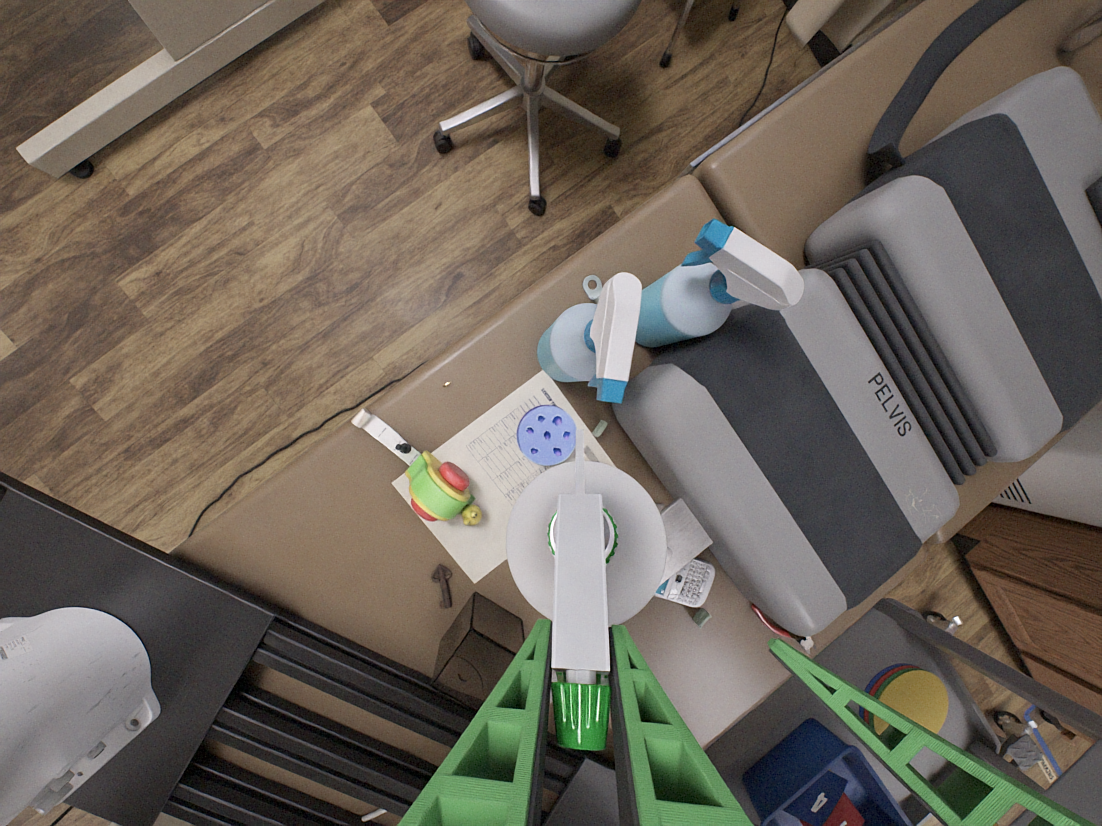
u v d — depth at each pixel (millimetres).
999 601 1327
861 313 403
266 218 1116
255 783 455
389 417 459
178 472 1129
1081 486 1090
